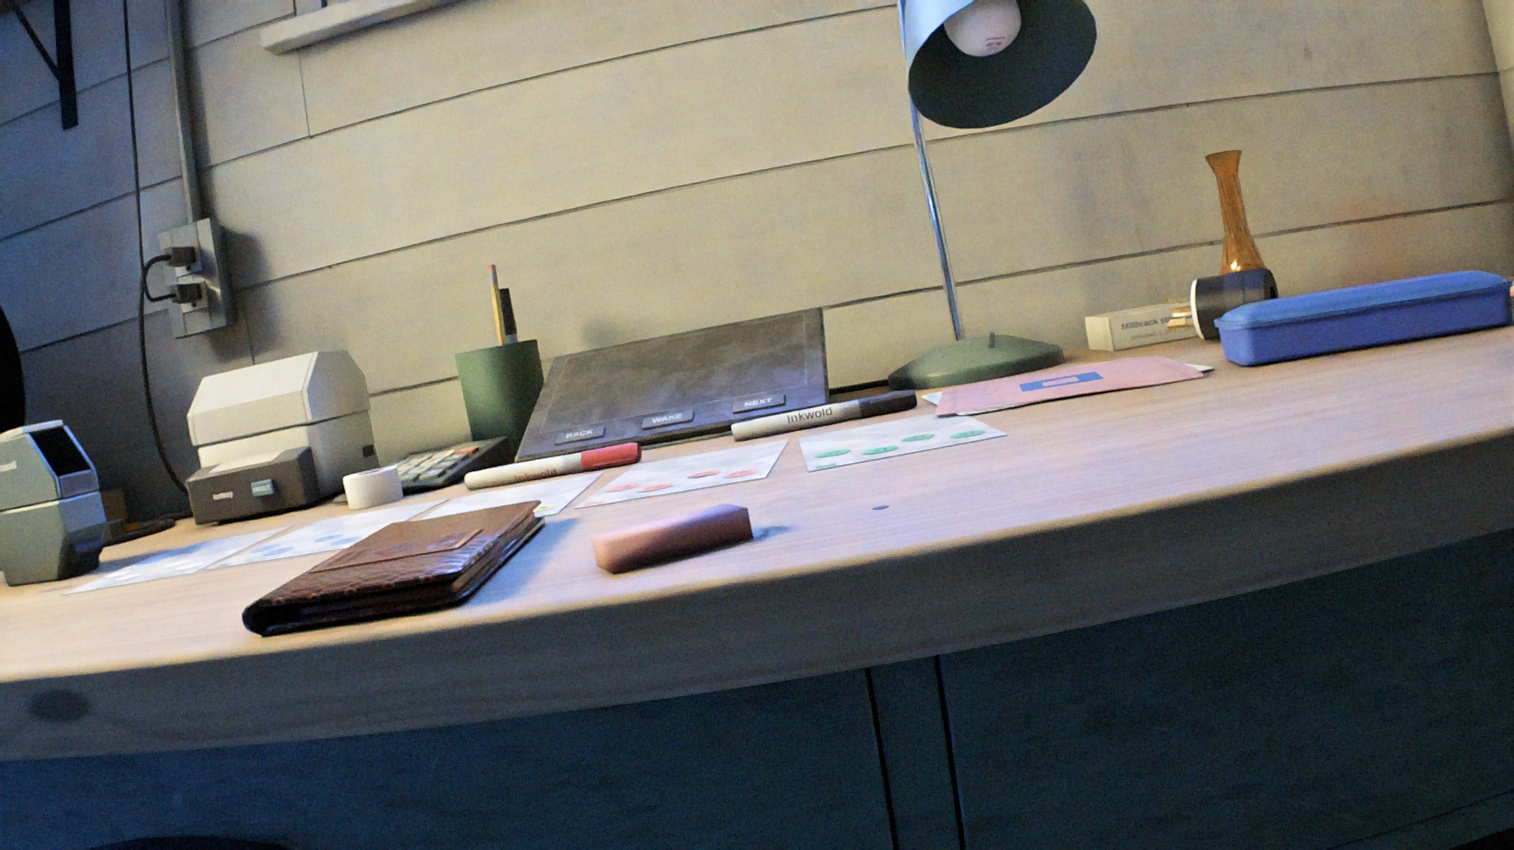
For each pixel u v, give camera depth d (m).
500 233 1.051
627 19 1.020
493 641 0.348
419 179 1.050
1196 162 1.002
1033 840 0.384
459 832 0.398
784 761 0.386
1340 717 0.372
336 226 1.060
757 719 0.385
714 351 0.889
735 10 1.013
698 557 0.379
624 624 0.344
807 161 1.028
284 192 1.059
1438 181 0.985
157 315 1.085
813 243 1.035
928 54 0.794
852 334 1.042
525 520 0.496
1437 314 0.578
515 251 1.052
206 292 1.036
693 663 0.344
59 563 0.642
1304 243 1.004
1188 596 0.333
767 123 1.024
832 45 1.012
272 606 0.387
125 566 0.662
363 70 1.040
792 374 0.826
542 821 0.395
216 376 0.886
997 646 0.377
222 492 0.820
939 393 0.790
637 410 0.831
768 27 1.015
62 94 1.059
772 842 0.390
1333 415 0.408
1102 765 0.379
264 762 0.400
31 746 0.367
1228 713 0.375
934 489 0.424
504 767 0.393
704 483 0.558
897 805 0.388
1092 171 1.010
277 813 0.402
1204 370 0.647
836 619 0.340
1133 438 0.451
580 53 1.026
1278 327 0.604
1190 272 1.015
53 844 0.414
